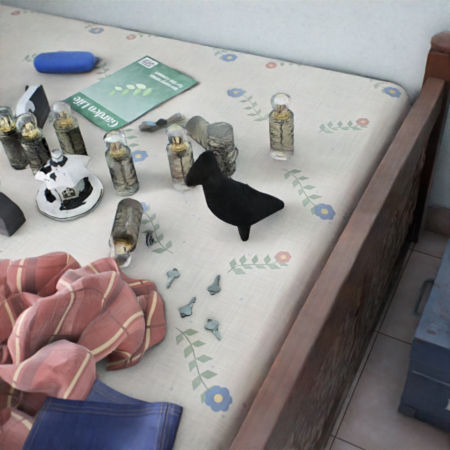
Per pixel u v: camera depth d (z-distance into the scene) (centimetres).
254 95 141.9
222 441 85.7
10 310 90.9
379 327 155.7
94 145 133.6
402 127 123.7
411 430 136.1
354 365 138.6
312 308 91.5
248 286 102.7
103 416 85.8
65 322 91.0
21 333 86.4
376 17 142.3
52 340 91.7
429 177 156.3
